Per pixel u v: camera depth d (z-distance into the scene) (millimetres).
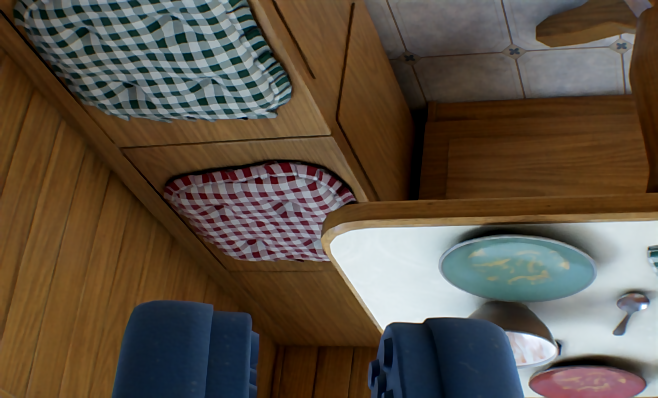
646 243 1146
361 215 1198
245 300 2283
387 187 1964
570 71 2094
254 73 1411
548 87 2158
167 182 1792
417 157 2246
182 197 1791
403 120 2107
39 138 1559
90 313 1694
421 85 2216
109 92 1503
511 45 2042
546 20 1937
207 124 1602
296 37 1486
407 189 2146
